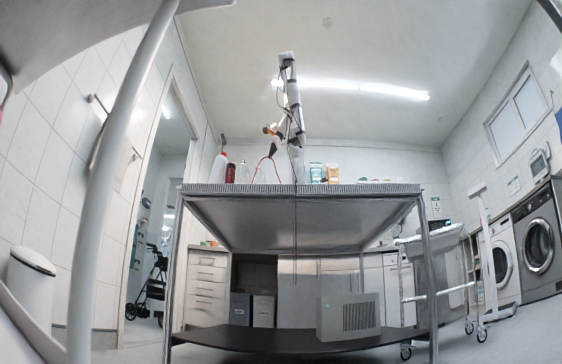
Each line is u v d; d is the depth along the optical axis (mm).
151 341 1606
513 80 1635
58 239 715
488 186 2293
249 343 1116
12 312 112
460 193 2993
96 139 1035
